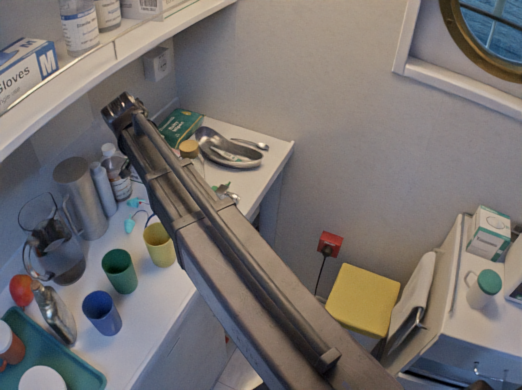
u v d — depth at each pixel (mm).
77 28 626
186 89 1303
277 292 399
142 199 1017
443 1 830
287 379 358
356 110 1082
